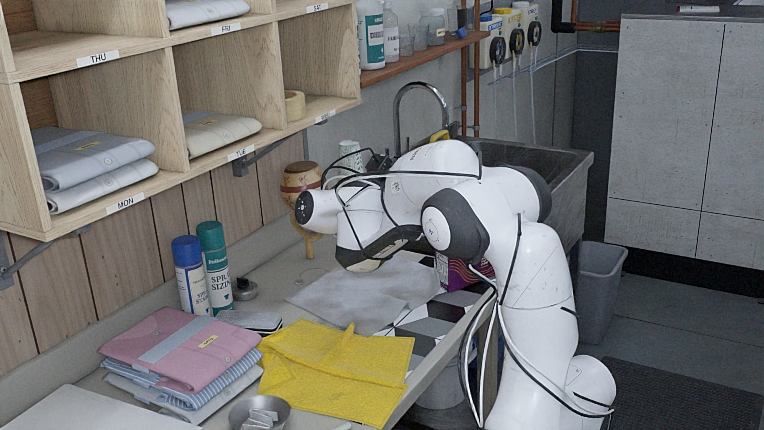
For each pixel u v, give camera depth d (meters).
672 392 2.921
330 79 1.849
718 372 3.039
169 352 1.529
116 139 1.332
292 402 1.527
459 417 2.531
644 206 3.694
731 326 3.353
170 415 1.505
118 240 1.697
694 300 3.579
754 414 2.781
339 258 1.452
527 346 1.090
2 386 1.474
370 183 1.345
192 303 1.744
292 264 2.124
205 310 1.768
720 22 3.236
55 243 1.555
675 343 3.247
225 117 1.579
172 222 1.834
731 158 3.408
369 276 2.026
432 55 2.513
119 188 1.273
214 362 1.496
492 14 3.244
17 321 1.507
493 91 3.466
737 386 2.949
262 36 1.536
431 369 1.626
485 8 3.196
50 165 1.208
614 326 3.395
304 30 1.837
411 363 1.638
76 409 1.460
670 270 3.741
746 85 3.271
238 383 1.559
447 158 1.171
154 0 1.251
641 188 3.670
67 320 1.611
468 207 1.085
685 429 2.718
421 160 1.200
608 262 3.373
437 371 1.657
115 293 1.714
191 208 1.883
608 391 1.176
